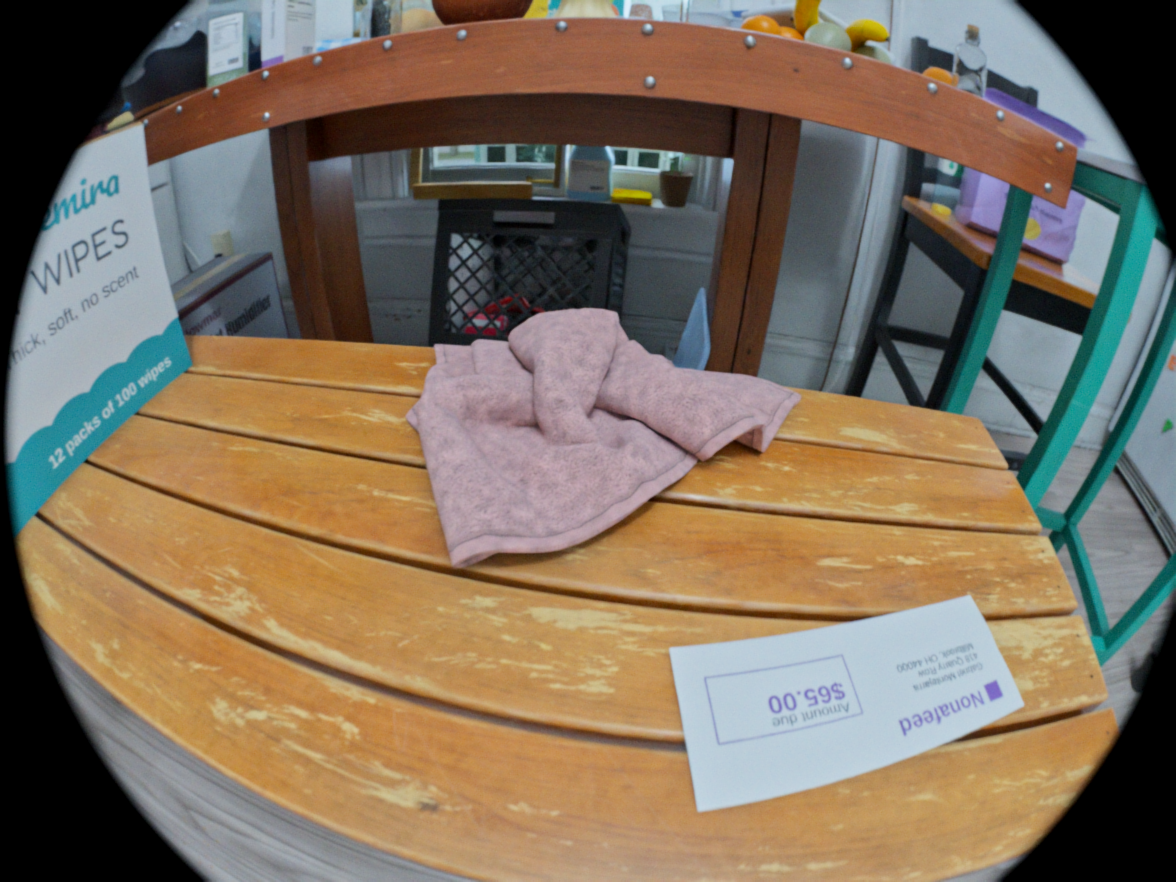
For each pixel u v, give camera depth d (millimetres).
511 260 900
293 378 463
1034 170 334
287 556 294
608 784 204
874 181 1011
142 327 395
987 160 345
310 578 283
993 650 247
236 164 1149
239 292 827
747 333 799
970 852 149
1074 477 1134
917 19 738
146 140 415
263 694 216
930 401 792
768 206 675
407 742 212
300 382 462
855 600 290
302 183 726
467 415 364
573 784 203
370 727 215
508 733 222
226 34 381
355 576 289
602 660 259
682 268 1231
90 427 343
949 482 380
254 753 187
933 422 451
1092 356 321
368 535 316
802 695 238
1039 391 1210
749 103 371
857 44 489
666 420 381
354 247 918
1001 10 639
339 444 386
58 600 216
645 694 244
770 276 737
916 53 742
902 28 764
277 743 196
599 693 244
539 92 390
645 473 328
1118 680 596
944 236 720
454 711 243
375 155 1117
